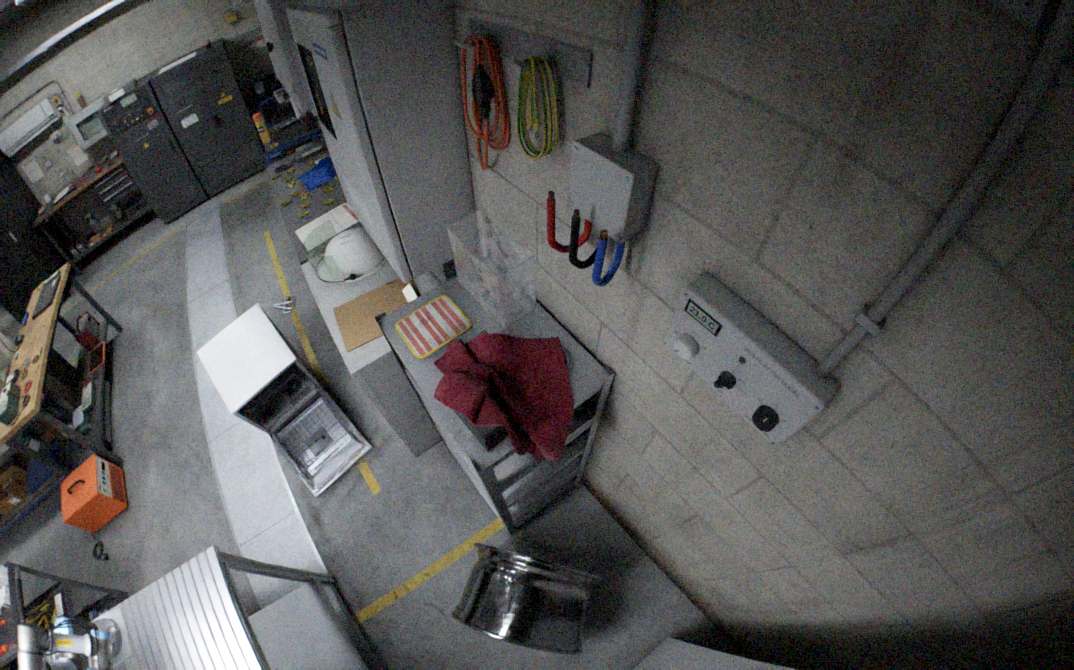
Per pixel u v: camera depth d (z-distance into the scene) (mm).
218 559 834
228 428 1931
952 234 268
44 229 2165
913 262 313
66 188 2368
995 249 242
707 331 582
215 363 1506
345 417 1944
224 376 1494
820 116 339
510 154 881
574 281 955
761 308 548
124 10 1887
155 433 1850
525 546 1689
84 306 2478
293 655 1126
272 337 1632
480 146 971
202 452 1824
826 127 340
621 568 1631
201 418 1952
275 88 3442
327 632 1210
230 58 3096
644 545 1614
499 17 637
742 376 565
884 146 298
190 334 2323
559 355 1045
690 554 1246
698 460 905
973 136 217
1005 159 200
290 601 1262
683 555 1304
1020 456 269
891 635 554
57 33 1453
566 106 650
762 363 519
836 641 739
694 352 612
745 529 876
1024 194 197
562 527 1746
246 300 2528
